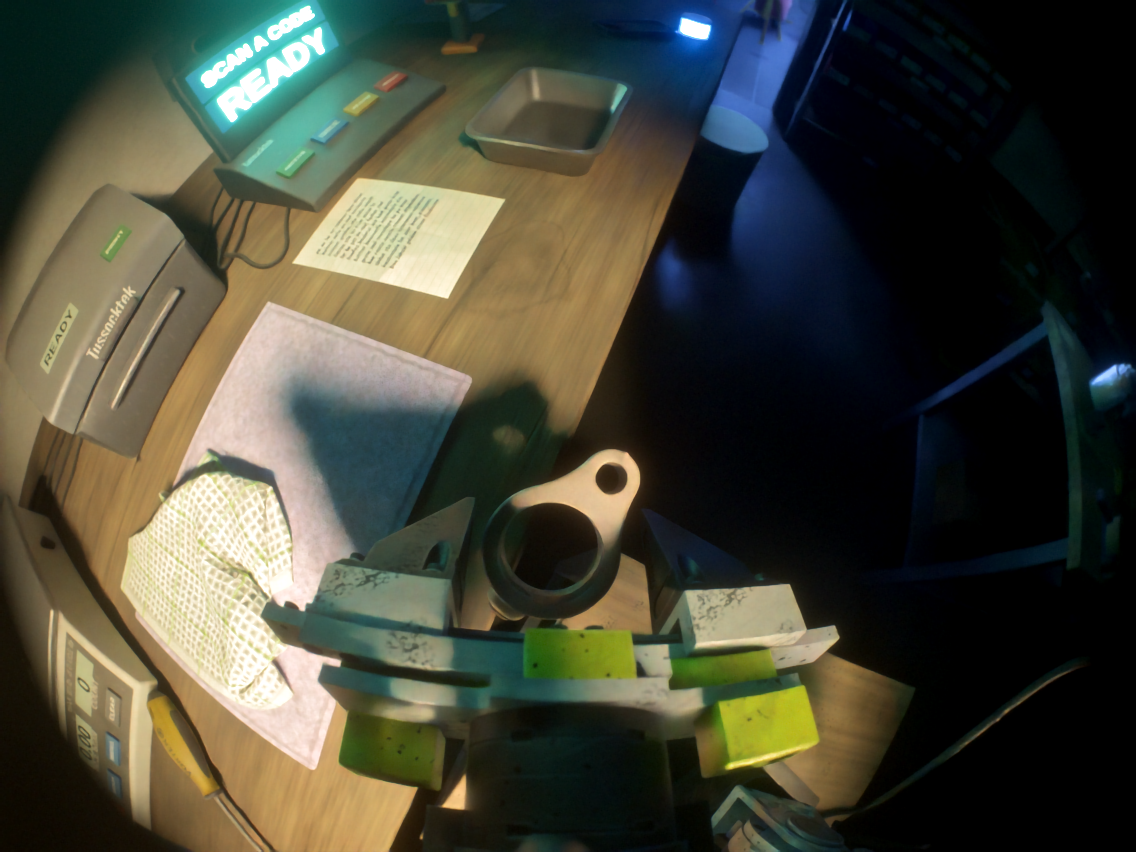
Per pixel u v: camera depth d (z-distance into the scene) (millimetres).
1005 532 936
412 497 285
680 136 434
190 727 205
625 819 67
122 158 278
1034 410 1436
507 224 369
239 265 351
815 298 1500
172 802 164
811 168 1822
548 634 104
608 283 351
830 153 1914
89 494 260
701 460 1264
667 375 1350
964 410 1387
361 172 395
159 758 183
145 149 310
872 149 1696
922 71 1027
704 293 1465
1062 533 798
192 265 273
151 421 282
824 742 265
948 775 829
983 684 970
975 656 1022
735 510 1218
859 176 1867
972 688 972
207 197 393
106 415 224
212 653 227
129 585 237
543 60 495
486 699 95
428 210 373
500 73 476
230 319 330
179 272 261
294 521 273
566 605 173
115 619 225
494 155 385
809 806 180
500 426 307
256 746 212
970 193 1346
